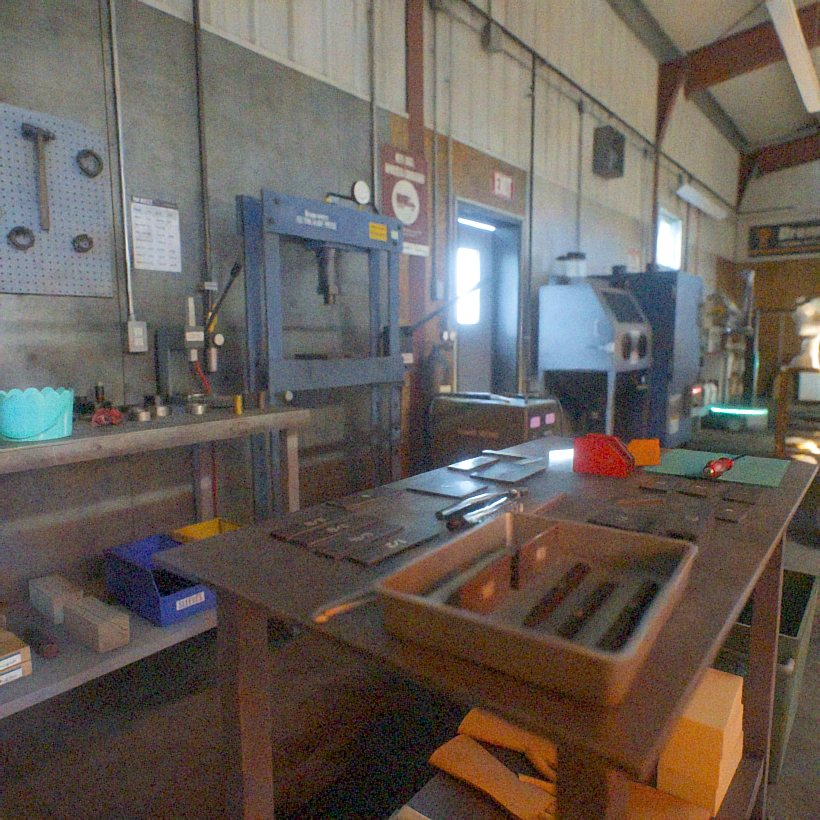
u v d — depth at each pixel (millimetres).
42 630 1915
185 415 2063
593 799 501
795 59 4522
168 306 2506
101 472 2341
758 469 1269
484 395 3423
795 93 8666
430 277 3890
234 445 2812
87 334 2263
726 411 7053
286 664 2112
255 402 2235
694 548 675
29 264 2078
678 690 491
